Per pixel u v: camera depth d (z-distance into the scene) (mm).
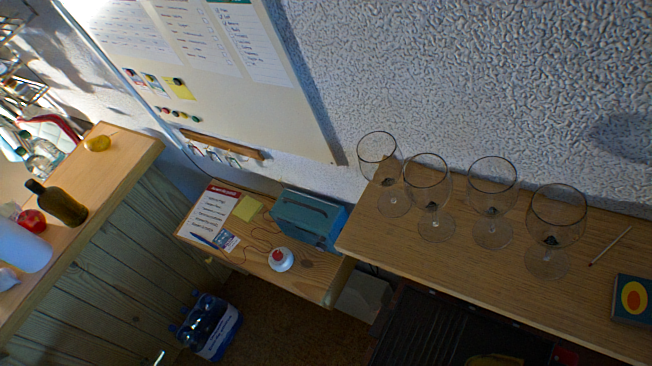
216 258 1436
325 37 710
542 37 524
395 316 1103
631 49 484
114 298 1877
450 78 650
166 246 2045
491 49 574
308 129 963
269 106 964
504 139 700
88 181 1529
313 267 1269
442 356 1017
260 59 833
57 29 1211
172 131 1429
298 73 827
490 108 660
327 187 1190
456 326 1047
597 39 493
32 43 1399
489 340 1009
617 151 608
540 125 639
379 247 793
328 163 1049
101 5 962
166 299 2129
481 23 549
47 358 1690
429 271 742
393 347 1060
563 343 1068
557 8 487
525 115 637
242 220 1442
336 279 1251
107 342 1904
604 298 642
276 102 935
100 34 1082
